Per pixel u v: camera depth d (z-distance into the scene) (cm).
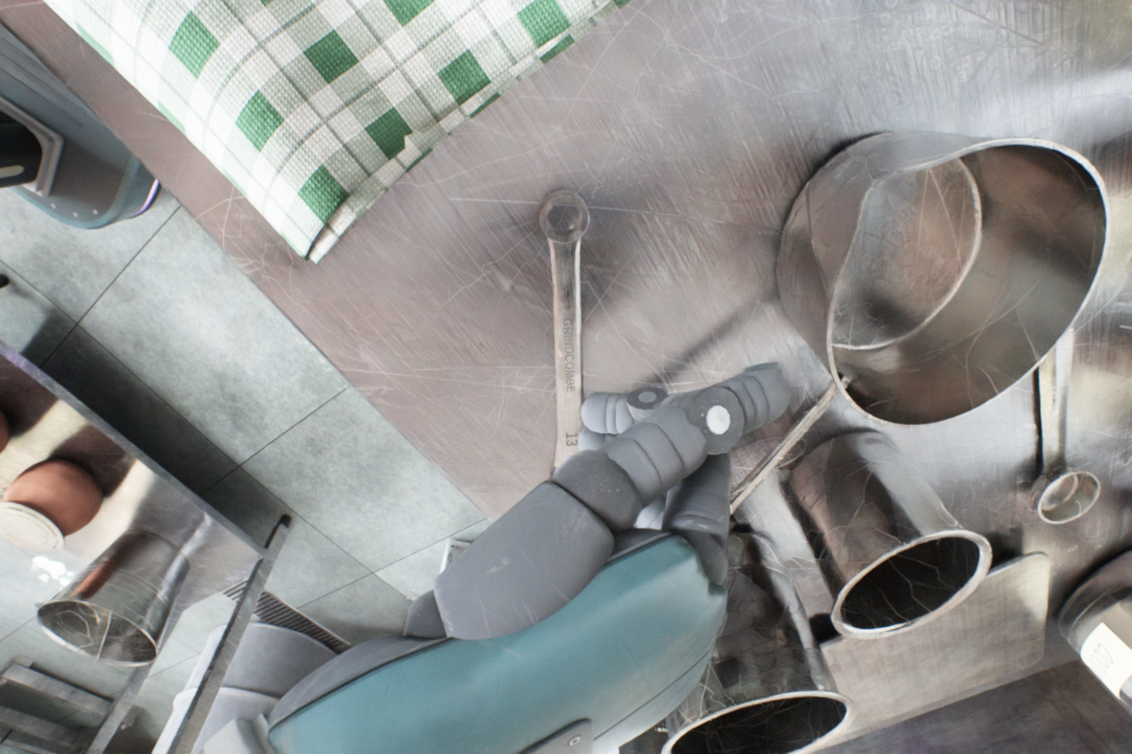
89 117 68.4
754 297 24.7
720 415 12.7
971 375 22.0
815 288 19.3
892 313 25.2
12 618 184.7
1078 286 18.1
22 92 66.0
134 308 111.7
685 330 25.7
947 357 23.5
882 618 27.4
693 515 12.5
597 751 11.4
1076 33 18.0
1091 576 40.4
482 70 18.2
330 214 18.2
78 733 242.0
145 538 127.4
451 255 23.1
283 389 126.5
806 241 20.1
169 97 16.8
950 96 19.4
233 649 114.6
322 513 151.5
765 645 26.8
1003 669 47.1
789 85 19.3
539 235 22.8
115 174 73.4
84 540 131.8
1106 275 24.2
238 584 171.3
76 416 107.3
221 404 128.3
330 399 128.7
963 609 39.4
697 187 21.7
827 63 18.8
